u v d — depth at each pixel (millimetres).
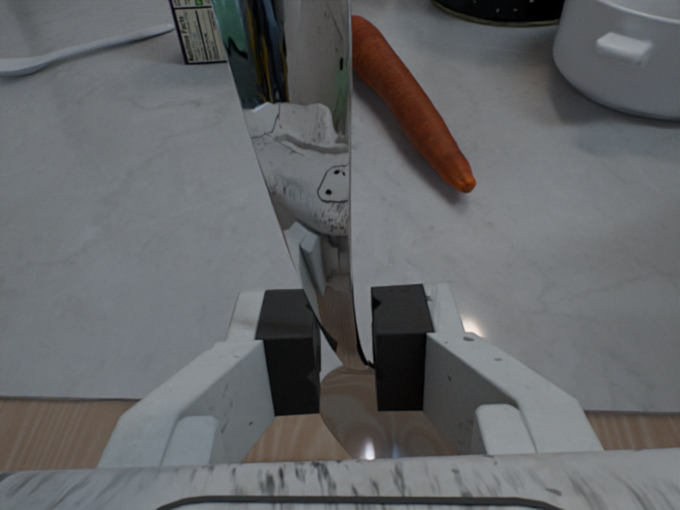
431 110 276
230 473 54
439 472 53
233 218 254
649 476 51
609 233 237
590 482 50
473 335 84
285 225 74
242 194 267
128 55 379
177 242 245
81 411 190
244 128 308
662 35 260
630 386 185
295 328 88
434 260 230
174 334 209
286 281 225
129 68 365
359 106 319
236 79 65
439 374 85
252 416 88
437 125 268
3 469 177
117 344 207
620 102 291
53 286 229
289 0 59
